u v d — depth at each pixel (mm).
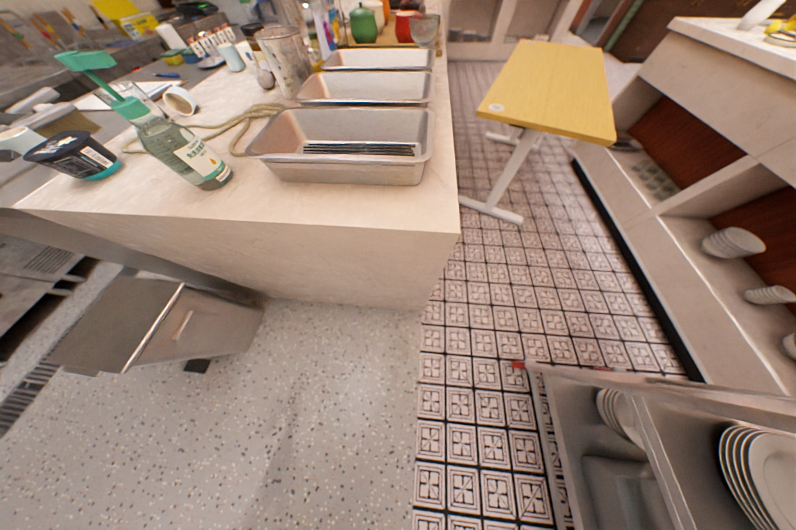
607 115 773
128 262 640
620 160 1261
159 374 942
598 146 1383
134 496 726
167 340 632
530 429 807
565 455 601
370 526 681
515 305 1079
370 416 846
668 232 957
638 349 947
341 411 857
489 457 767
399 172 290
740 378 704
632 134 1395
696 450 385
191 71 667
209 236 363
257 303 1121
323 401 877
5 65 1158
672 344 945
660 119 1226
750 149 716
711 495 353
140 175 361
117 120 488
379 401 873
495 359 947
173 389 909
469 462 761
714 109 816
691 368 871
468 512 692
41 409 874
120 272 1251
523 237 1310
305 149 373
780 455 344
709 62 836
